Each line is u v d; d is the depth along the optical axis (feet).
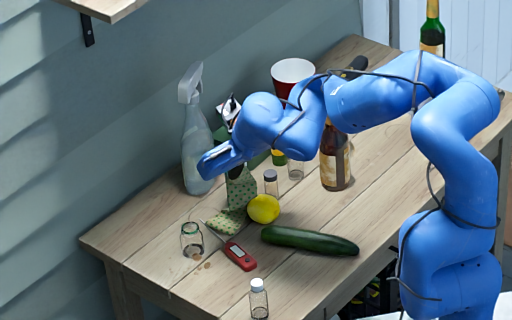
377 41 10.150
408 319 7.532
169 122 8.354
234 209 7.885
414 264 6.189
